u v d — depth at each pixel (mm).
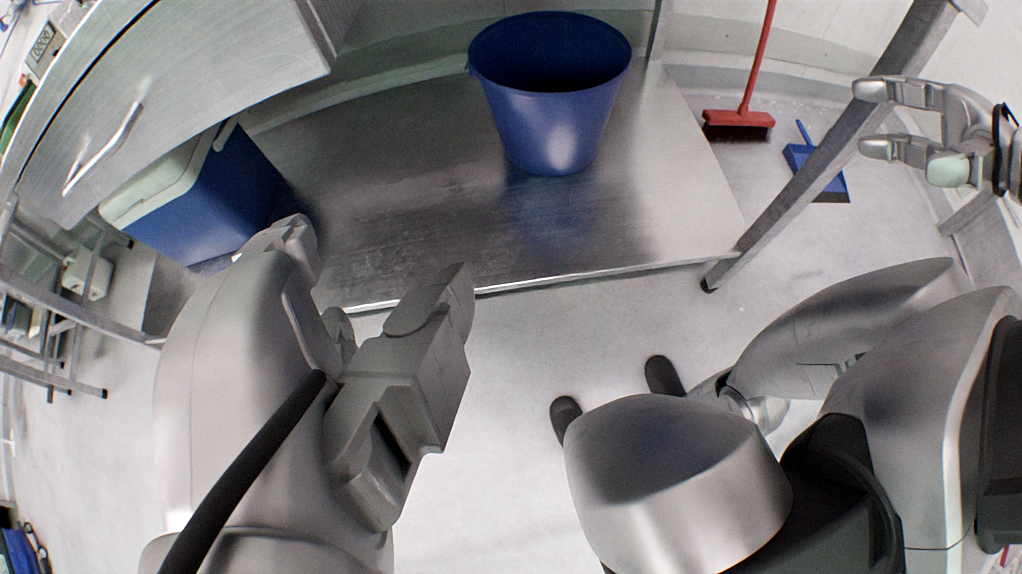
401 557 679
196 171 500
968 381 51
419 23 793
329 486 57
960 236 793
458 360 107
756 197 944
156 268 756
